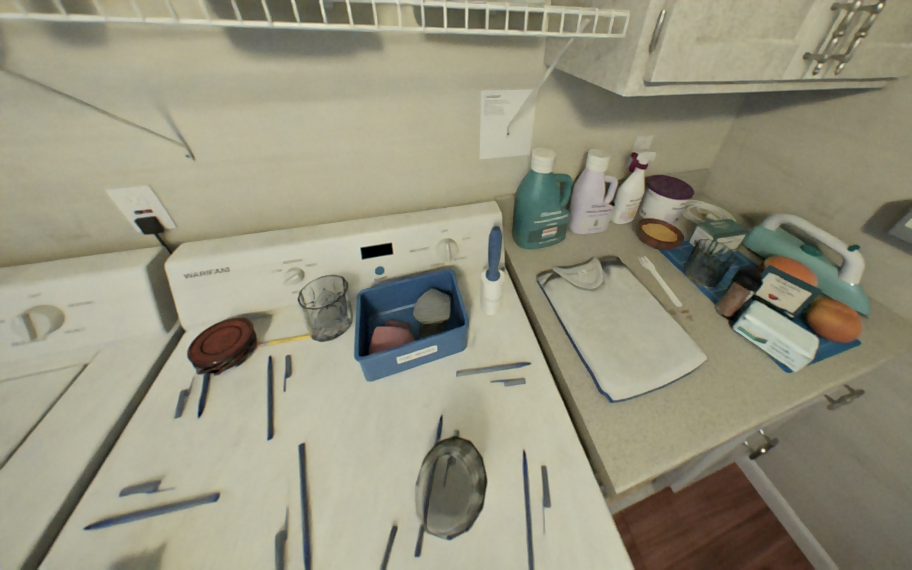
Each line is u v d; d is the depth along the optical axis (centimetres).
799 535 96.2
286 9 52.2
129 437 43.8
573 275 72.4
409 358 51.7
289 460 42.6
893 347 63.2
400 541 36.7
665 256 83.4
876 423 77.2
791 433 96.3
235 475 41.0
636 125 90.7
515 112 76.0
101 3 45.4
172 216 64.4
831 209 81.1
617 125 88.5
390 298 61.8
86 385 49.2
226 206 66.7
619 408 50.8
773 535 98.7
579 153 89.7
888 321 68.8
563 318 61.3
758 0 42.6
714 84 50.9
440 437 45.7
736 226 84.8
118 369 51.5
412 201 80.8
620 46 45.9
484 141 77.7
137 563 34.3
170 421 45.7
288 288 61.1
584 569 35.6
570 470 43.2
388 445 44.6
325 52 57.2
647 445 46.6
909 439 72.1
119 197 59.1
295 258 60.6
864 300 68.7
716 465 91.7
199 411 46.4
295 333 58.5
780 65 50.4
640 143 94.4
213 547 35.6
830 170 80.4
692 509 102.9
